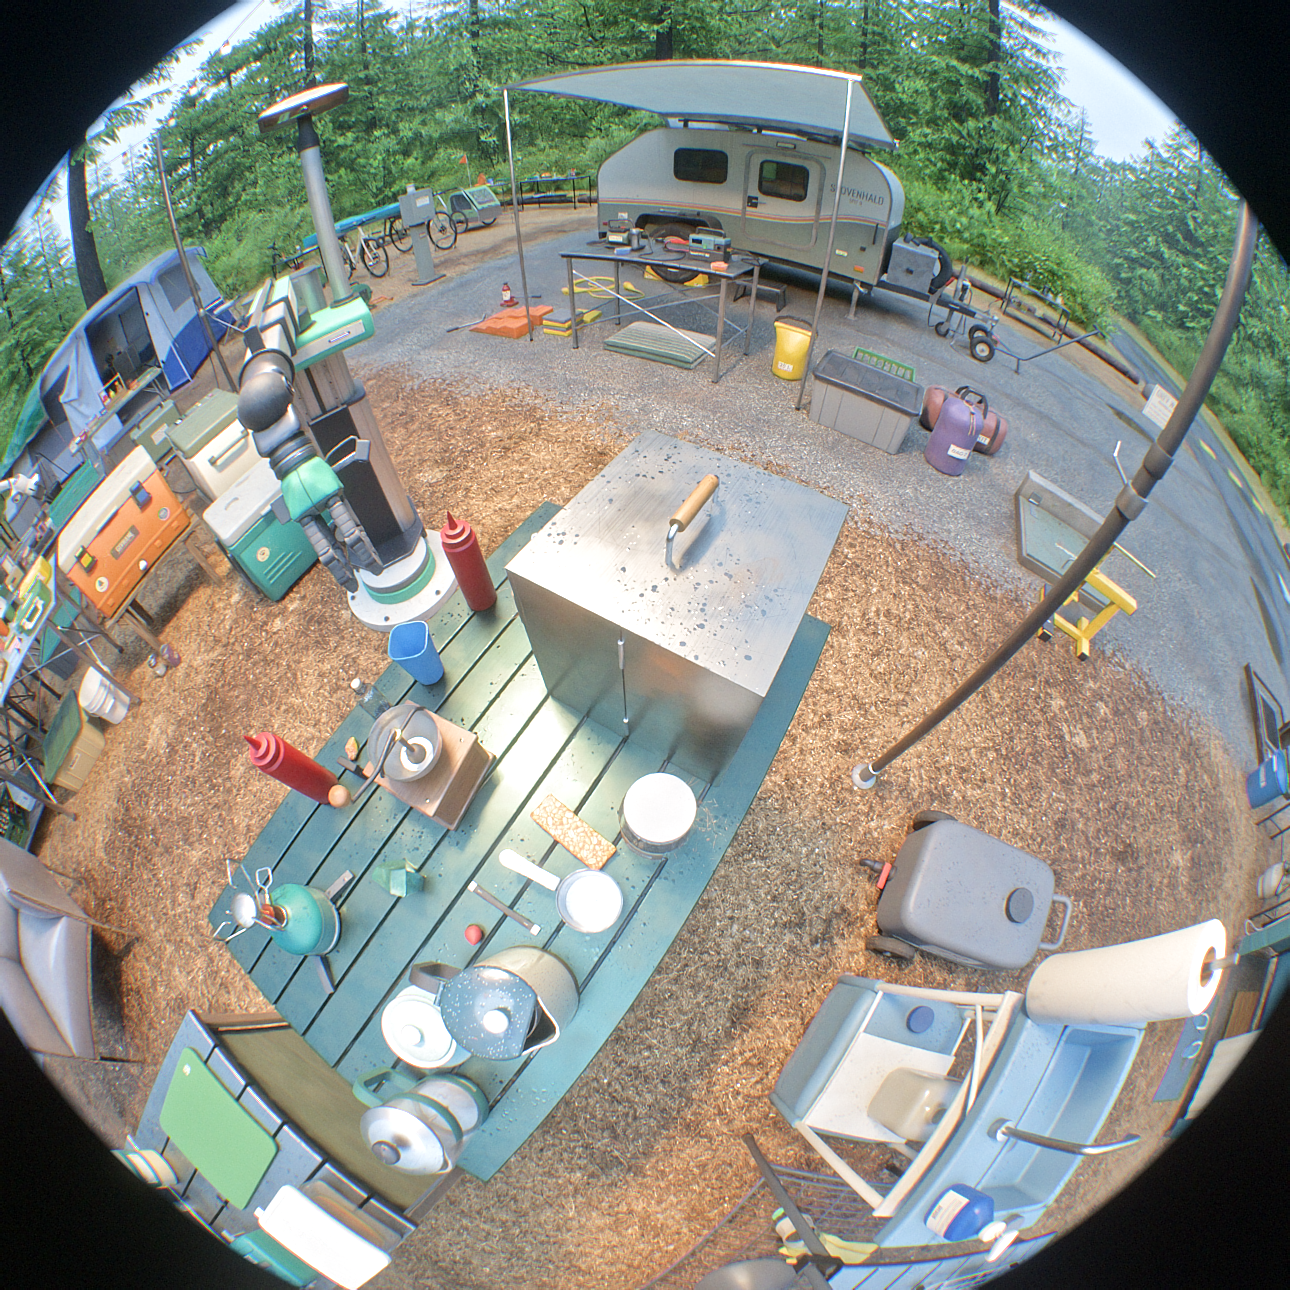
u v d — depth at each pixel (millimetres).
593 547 507
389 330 3449
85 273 2611
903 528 1956
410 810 635
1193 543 2128
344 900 547
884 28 4157
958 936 864
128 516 1192
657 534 517
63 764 1024
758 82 1253
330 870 566
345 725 698
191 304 3784
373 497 1536
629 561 496
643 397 2506
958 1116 311
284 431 416
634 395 2519
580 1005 487
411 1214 216
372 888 558
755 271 2350
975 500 2101
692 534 517
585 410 2434
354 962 499
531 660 768
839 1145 703
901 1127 458
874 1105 580
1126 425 3172
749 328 2685
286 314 581
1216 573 1954
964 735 1413
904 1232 149
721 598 470
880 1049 689
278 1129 243
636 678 521
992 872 943
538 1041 406
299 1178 192
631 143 2870
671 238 3443
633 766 673
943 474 2206
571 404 2473
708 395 2526
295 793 627
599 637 495
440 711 717
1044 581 1806
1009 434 2545
